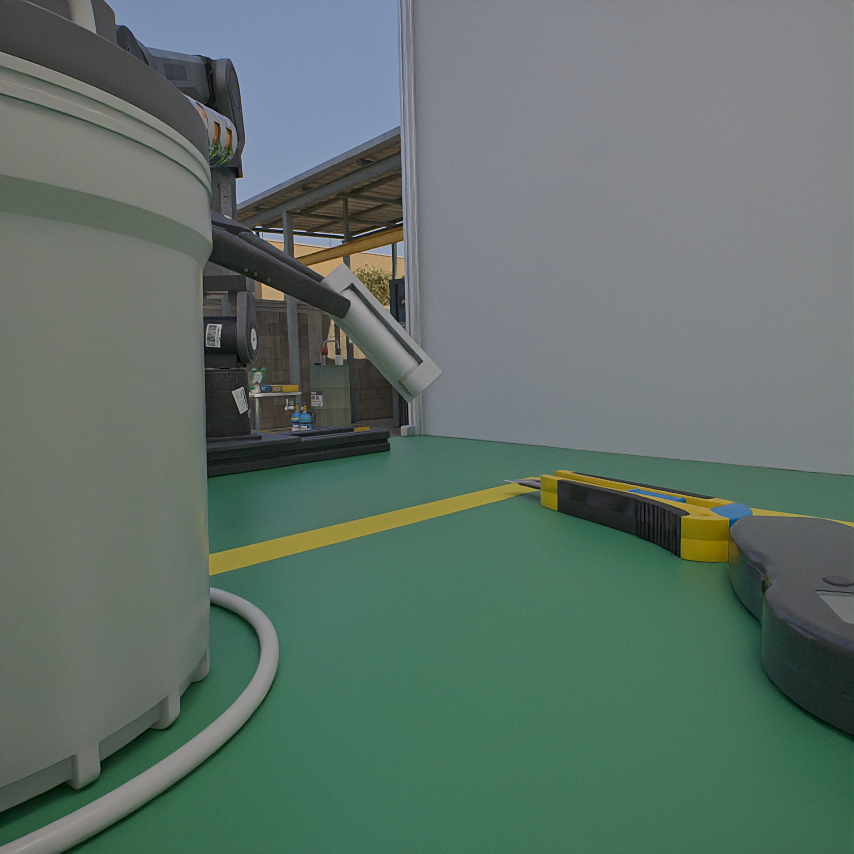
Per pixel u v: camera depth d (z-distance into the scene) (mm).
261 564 370
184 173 193
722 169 661
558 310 831
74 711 167
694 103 676
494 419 933
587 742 189
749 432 664
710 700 210
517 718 202
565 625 273
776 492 533
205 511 228
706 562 353
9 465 150
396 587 326
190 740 182
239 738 195
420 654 249
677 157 695
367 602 306
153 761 184
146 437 183
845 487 547
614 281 766
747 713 202
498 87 872
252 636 270
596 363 795
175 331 196
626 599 301
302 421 6732
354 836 153
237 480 657
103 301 166
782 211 622
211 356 713
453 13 922
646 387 747
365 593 318
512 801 164
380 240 7296
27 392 151
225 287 709
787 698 210
